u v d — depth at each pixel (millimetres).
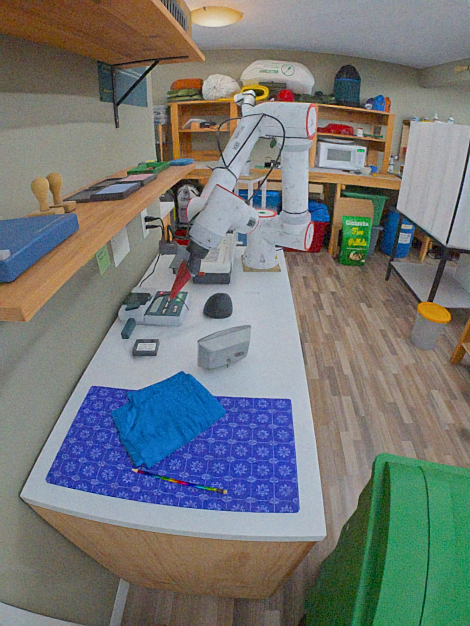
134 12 390
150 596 941
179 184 4037
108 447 589
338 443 1571
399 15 1548
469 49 1813
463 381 1889
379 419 1688
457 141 1693
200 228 713
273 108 847
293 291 2943
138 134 1081
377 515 574
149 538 508
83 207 537
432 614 351
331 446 1558
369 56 2849
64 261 325
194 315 1002
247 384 753
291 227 1099
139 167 877
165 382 751
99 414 660
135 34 511
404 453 1478
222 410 657
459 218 1846
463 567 404
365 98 3218
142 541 528
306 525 463
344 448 1542
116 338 901
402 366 2056
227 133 3628
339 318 2567
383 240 3729
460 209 1812
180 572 690
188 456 581
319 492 515
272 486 526
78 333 776
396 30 1858
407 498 557
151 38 553
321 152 3305
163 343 884
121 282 1057
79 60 605
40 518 549
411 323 2495
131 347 868
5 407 489
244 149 875
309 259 3571
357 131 3154
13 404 513
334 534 1159
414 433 1580
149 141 1213
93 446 588
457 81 2296
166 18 437
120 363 811
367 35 2133
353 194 3282
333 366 2084
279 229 1141
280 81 2981
